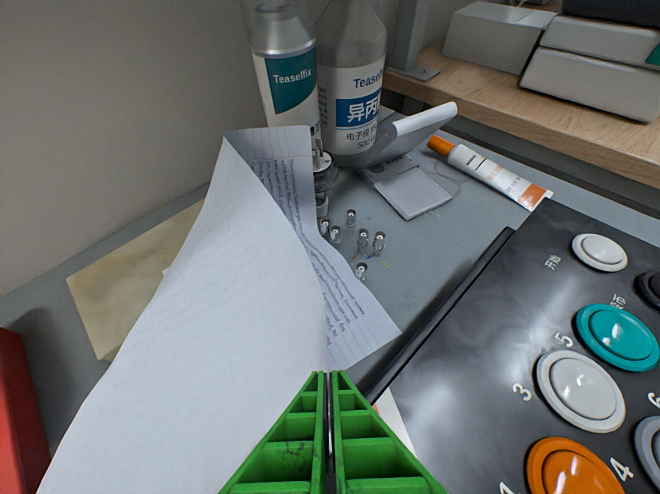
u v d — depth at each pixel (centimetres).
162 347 14.9
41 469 16.2
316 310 12.9
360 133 29.4
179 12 23.5
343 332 18.8
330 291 20.1
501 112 35.0
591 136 30.7
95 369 20.7
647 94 29.3
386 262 24.8
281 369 13.4
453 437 11.5
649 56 27.5
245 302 15.8
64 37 19.8
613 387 11.9
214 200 18.2
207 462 12.3
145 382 14.0
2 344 20.0
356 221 27.9
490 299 15.0
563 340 13.5
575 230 17.4
